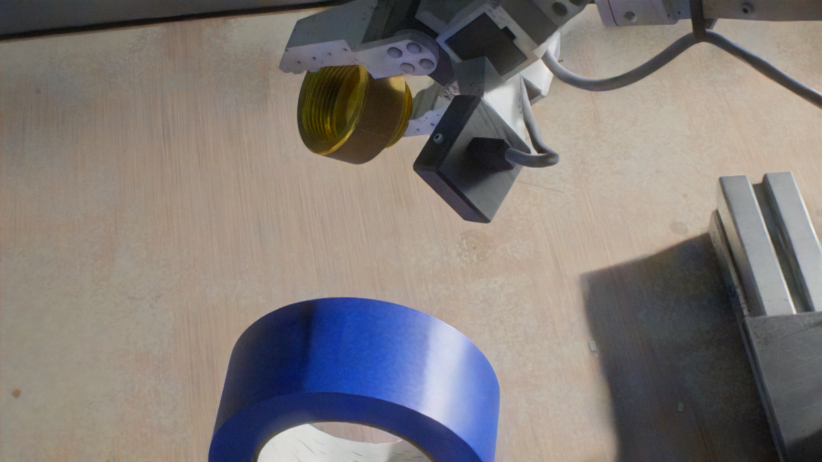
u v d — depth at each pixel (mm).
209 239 847
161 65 941
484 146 613
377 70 693
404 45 675
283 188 873
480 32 641
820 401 716
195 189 872
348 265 835
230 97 922
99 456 754
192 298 820
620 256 839
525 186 873
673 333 805
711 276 830
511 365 791
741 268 792
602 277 830
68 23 959
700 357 794
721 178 820
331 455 725
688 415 770
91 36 958
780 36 959
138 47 951
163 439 760
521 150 638
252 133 902
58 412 771
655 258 839
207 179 877
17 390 779
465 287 825
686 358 793
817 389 721
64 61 944
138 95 923
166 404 775
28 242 846
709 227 846
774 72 584
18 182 876
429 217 858
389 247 844
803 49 952
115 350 797
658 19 600
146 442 759
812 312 752
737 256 797
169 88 927
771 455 754
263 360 658
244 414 649
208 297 821
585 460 753
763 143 897
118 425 766
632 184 875
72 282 827
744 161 887
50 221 856
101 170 882
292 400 638
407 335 655
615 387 782
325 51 711
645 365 791
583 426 766
